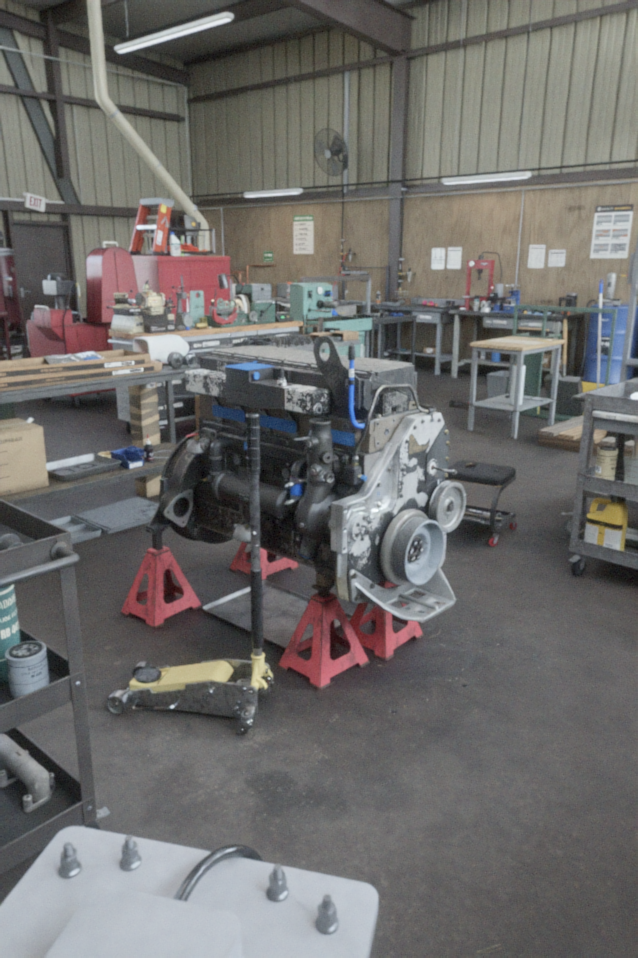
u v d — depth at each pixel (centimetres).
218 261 851.2
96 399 865.7
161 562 342.0
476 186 1013.8
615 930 188.8
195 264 829.0
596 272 929.3
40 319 775.5
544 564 407.6
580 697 285.7
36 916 90.9
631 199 885.1
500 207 996.7
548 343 691.5
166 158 1382.5
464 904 195.4
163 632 333.2
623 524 379.3
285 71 1221.2
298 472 280.9
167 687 273.6
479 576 392.0
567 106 935.4
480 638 328.7
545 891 199.6
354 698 284.0
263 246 1308.6
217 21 928.7
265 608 355.1
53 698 188.8
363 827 220.8
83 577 389.7
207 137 1375.6
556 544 435.8
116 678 297.3
